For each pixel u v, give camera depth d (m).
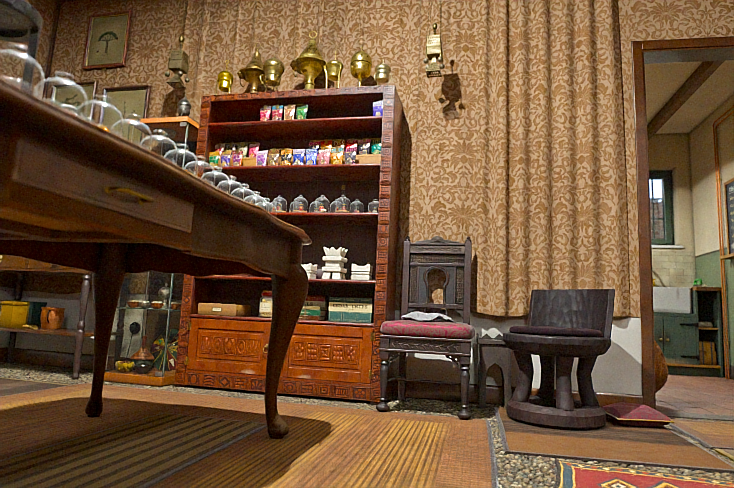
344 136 3.204
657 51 2.928
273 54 3.469
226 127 3.135
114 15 3.792
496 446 1.883
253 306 3.208
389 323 2.474
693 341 4.886
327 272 2.844
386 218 2.785
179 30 3.669
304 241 1.897
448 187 3.037
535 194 2.928
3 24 1.198
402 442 1.856
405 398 2.909
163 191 1.113
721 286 4.843
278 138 3.297
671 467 1.674
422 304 2.867
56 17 3.928
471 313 2.939
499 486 1.436
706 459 1.765
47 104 0.739
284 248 1.821
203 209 1.278
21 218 1.114
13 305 3.175
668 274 5.559
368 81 3.288
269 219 1.479
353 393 2.688
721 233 4.863
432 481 1.428
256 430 1.918
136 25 3.757
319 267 3.000
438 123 3.103
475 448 1.813
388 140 2.849
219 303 3.261
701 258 5.362
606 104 2.899
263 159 3.040
